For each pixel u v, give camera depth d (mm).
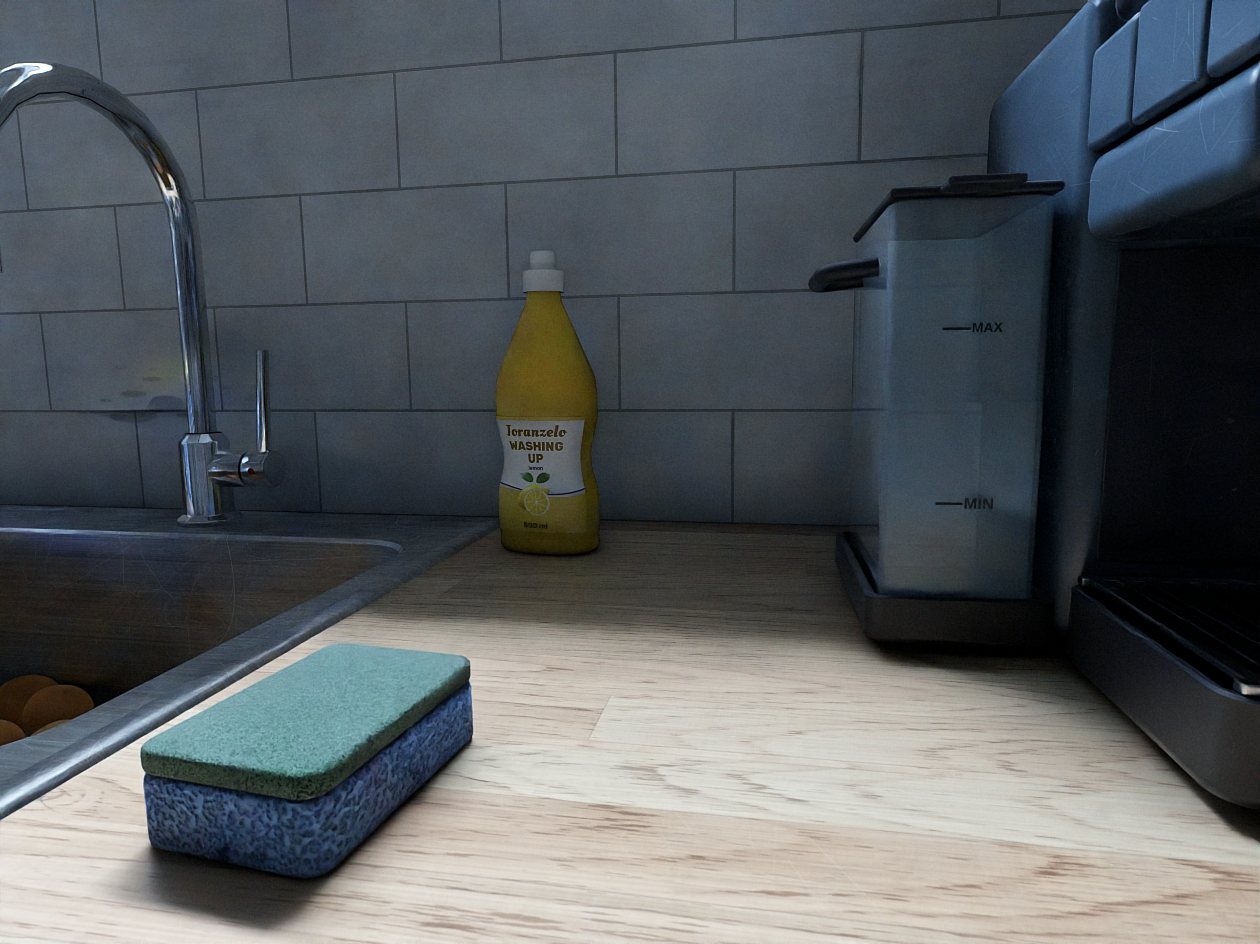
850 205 646
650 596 487
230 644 405
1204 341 336
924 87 624
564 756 290
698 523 706
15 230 798
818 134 643
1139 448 345
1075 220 349
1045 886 215
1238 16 231
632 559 579
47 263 796
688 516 707
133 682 697
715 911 207
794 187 652
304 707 259
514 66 682
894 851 231
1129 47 299
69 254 790
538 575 539
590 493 591
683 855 231
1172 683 264
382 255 728
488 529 678
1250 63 235
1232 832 238
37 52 766
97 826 249
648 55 660
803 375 672
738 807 255
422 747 267
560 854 232
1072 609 346
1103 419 347
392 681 279
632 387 701
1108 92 316
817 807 254
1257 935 196
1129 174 298
